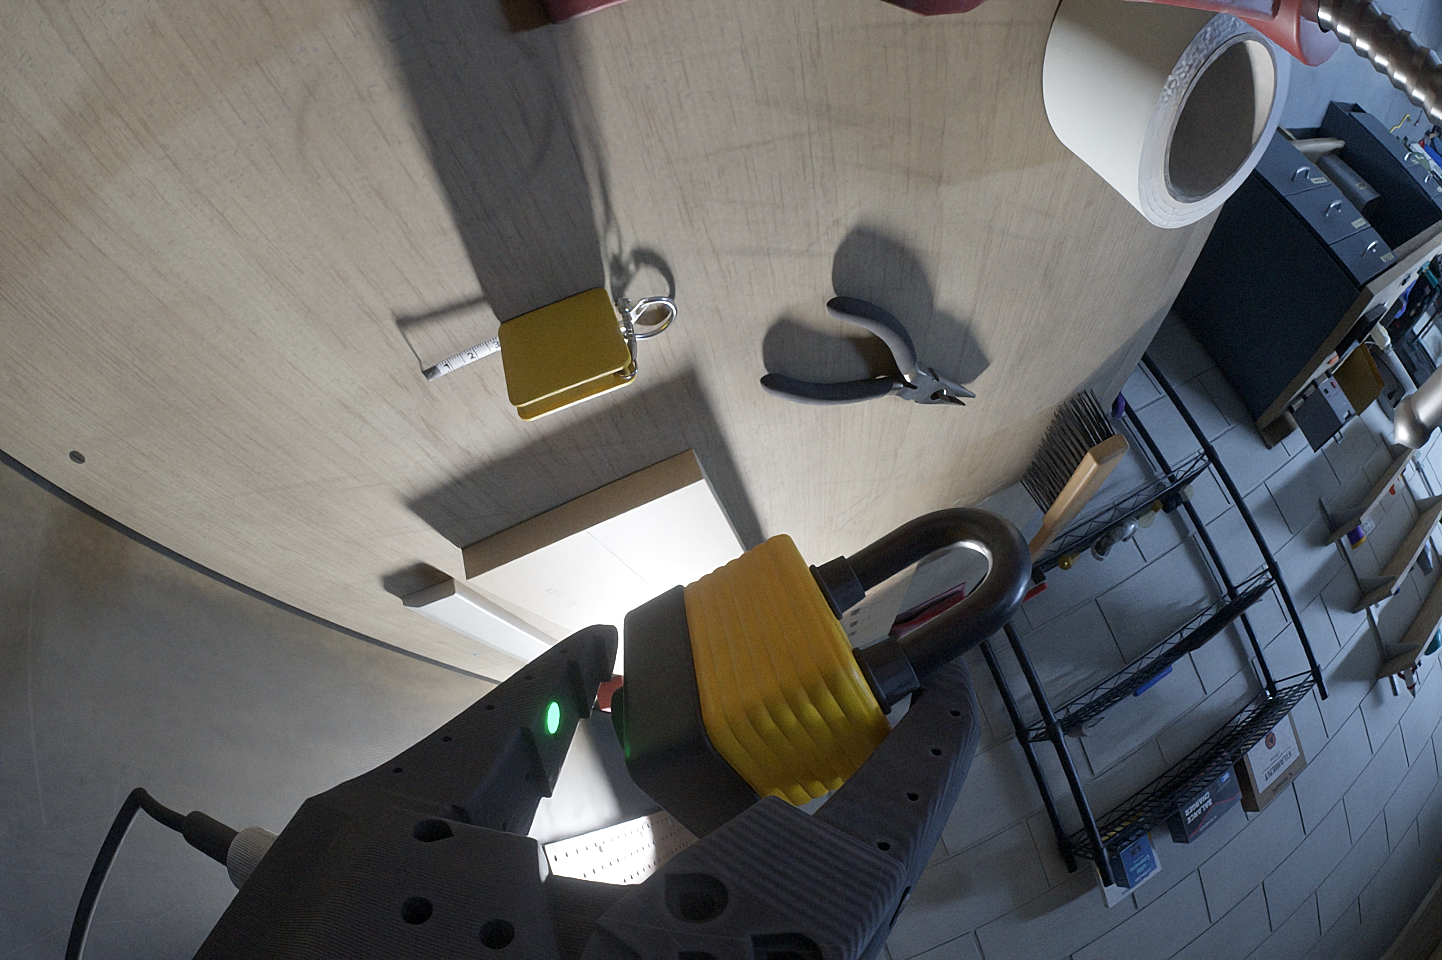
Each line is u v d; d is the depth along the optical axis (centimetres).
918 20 13.1
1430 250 61.5
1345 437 114.0
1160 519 126.7
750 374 26.4
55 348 11.4
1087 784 105.6
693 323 22.5
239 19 7.8
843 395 28.5
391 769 7.2
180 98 8.5
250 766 22.3
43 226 8.3
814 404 28.2
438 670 45.6
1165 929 81.1
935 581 80.5
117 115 7.7
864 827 6.2
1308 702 90.7
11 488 13.0
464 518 28.8
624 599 39.9
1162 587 119.4
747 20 12.5
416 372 19.8
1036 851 102.6
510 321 19.2
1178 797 84.0
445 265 16.6
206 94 8.8
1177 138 16.0
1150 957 78.9
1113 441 38.0
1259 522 116.4
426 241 15.6
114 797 13.6
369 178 13.1
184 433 17.2
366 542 27.6
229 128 9.9
